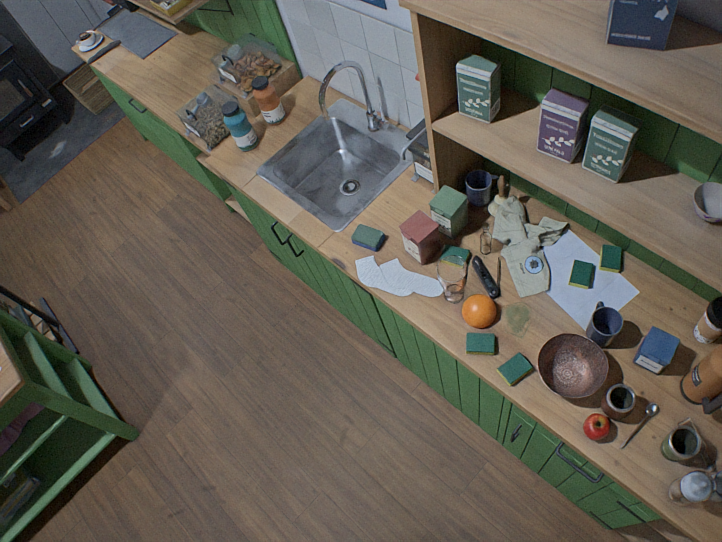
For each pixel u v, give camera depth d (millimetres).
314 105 2098
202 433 2422
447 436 2214
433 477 2138
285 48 2151
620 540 1872
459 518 2036
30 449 1987
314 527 2119
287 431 2355
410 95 1763
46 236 3313
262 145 2036
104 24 2931
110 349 2761
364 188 2048
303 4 1806
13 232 3405
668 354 1246
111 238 3180
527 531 1961
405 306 1567
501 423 1775
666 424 1254
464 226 1662
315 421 2356
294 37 2062
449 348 1474
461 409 2115
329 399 2397
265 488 2239
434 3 1031
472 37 1287
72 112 3981
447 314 1529
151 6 2131
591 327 1334
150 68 2570
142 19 2857
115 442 2476
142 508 2283
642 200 1132
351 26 1702
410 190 1785
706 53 833
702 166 1090
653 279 1458
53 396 1939
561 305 1474
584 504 1773
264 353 2579
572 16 938
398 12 1495
